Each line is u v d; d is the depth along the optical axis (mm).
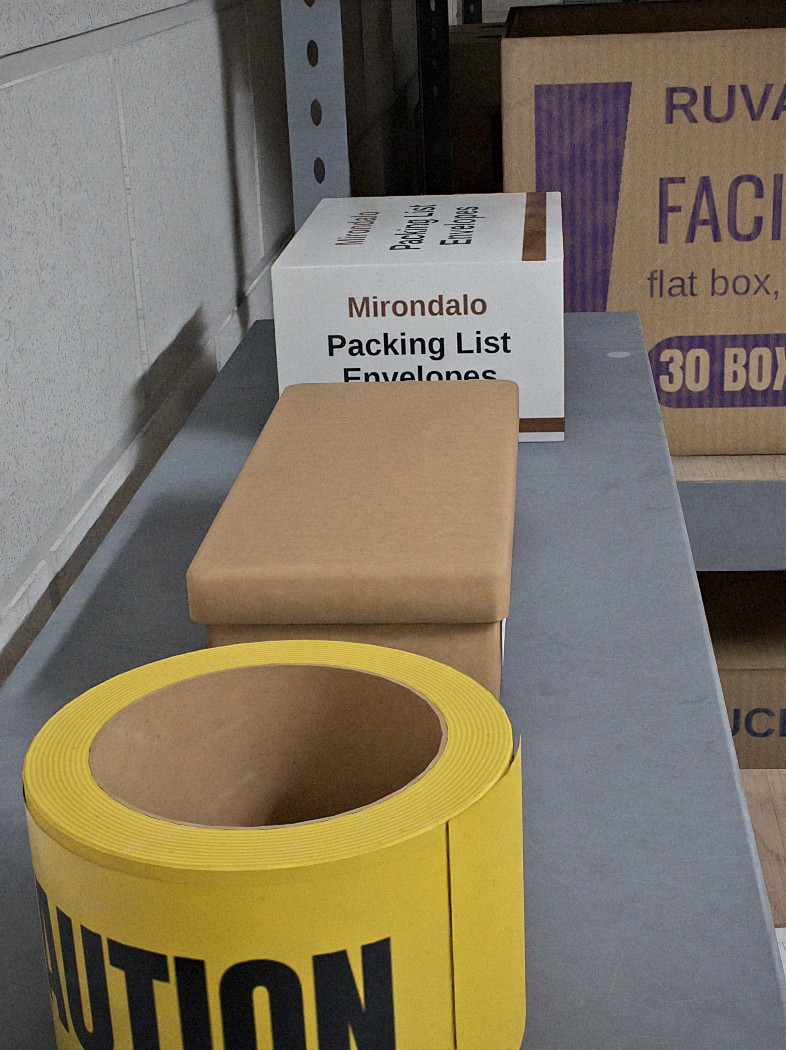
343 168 1139
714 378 1224
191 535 726
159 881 333
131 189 910
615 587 651
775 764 1328
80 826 346
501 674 582
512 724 547
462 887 351
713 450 1242
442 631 524
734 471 1210
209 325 1114
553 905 448
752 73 1147
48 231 758
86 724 390
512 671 584
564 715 551
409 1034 351
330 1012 341
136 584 676
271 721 421
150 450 948
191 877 330
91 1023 359
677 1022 399
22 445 718
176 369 1025
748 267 1194
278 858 331
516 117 1170
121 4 892
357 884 334
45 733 386
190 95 1061
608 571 667
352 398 696
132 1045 352
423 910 344
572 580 660
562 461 800
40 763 373
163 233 983
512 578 664
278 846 335
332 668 413
